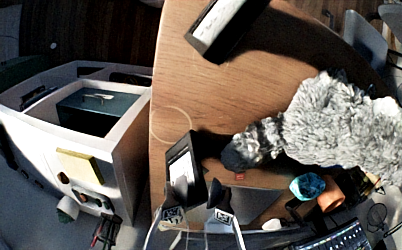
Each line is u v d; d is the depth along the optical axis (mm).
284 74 213
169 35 185
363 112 119
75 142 244
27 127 221
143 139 504
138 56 868
